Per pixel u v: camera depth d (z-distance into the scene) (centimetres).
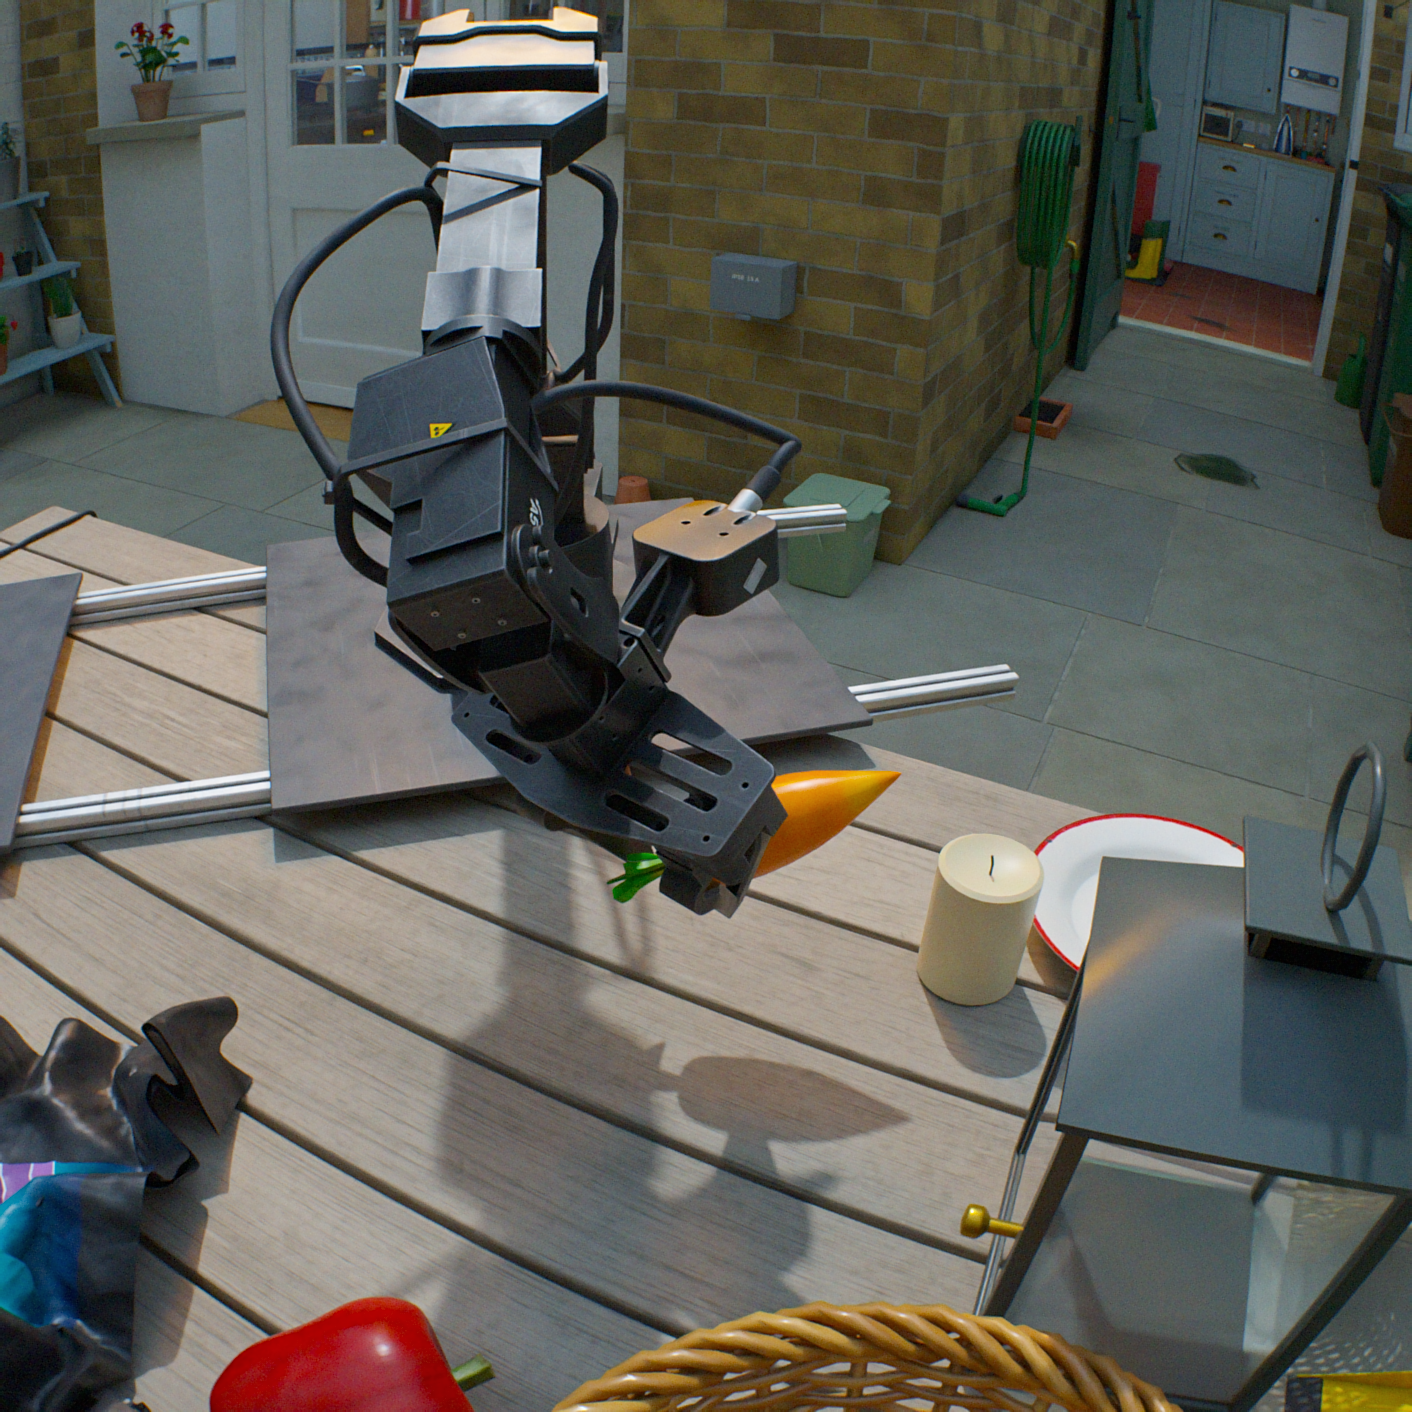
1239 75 645.7
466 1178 48.8
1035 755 211.0
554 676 41.5
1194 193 684.1
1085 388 417.3
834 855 69.5
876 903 65.9
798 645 85.2
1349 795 202.5
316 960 59.8
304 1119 50.8
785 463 50.3
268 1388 32.3
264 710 80.0
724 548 46.0
